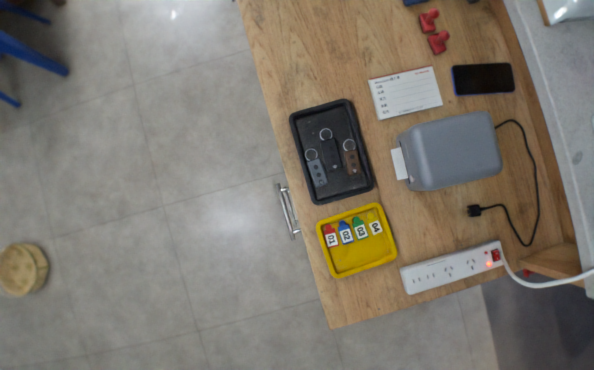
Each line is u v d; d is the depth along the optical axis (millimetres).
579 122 479
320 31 733
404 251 714
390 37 730
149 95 1505
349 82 728
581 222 480
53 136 1506
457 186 717
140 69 1510
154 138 1498
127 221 1487
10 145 1508
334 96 727
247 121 1495
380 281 713
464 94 714
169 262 1479
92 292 1479
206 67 1506
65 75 1513
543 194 713
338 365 1453
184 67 1507
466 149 590
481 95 723
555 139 496
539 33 484
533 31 485
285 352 1458
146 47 1513
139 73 1510
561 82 481
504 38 725
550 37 484
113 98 1507
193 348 1464
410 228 715
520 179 715
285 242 1474
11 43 1185
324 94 728
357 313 711
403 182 719
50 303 1479
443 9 731
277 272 1471
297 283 1468
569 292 1447
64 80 1515
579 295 1446
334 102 705
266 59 732
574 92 481
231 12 1513
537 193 709
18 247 1387
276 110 728
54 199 1496
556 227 710
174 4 1519
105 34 1519
